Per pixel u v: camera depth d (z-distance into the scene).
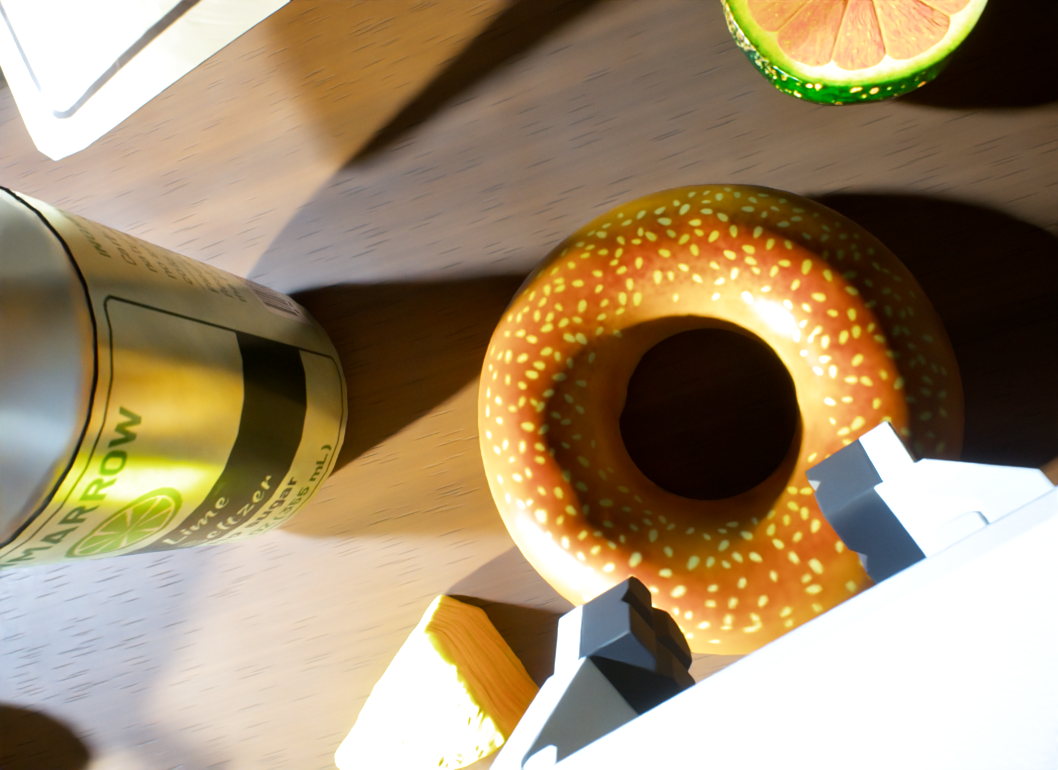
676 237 0.203
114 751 0.258
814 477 0.146
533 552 0.207
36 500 0.149
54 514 0.154
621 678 0.149
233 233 0.264
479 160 0.250
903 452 0.135
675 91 0.239
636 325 0.209
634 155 0.240
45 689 0.265
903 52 0.201
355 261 0.255
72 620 0.265
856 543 0.137
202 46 0.227
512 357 0.210
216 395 0.182
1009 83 0.221
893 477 0.132
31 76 0.235
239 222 0.264
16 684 0.267
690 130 0.237
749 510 0.199
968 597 0.092
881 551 0.137
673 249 0.202
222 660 0.254
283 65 0.265
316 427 0.223
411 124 0.255
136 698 0.258
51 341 0.145
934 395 0.190
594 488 0.202
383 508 0.247
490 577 0.239
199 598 0.257
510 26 0.251
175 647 0.257
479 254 0.247
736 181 0.234
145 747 0.256
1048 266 0.216
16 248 0.147
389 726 0.215
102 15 0.223
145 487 0.171
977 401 0.217
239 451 0.194
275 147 0.264
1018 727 0.078
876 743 0.086
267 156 0.264
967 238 0.221
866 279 0.194
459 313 0.247
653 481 0.232
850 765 0.086
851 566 0.188
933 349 0.192
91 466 0.155
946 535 0.114
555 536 0.201
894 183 0.225
